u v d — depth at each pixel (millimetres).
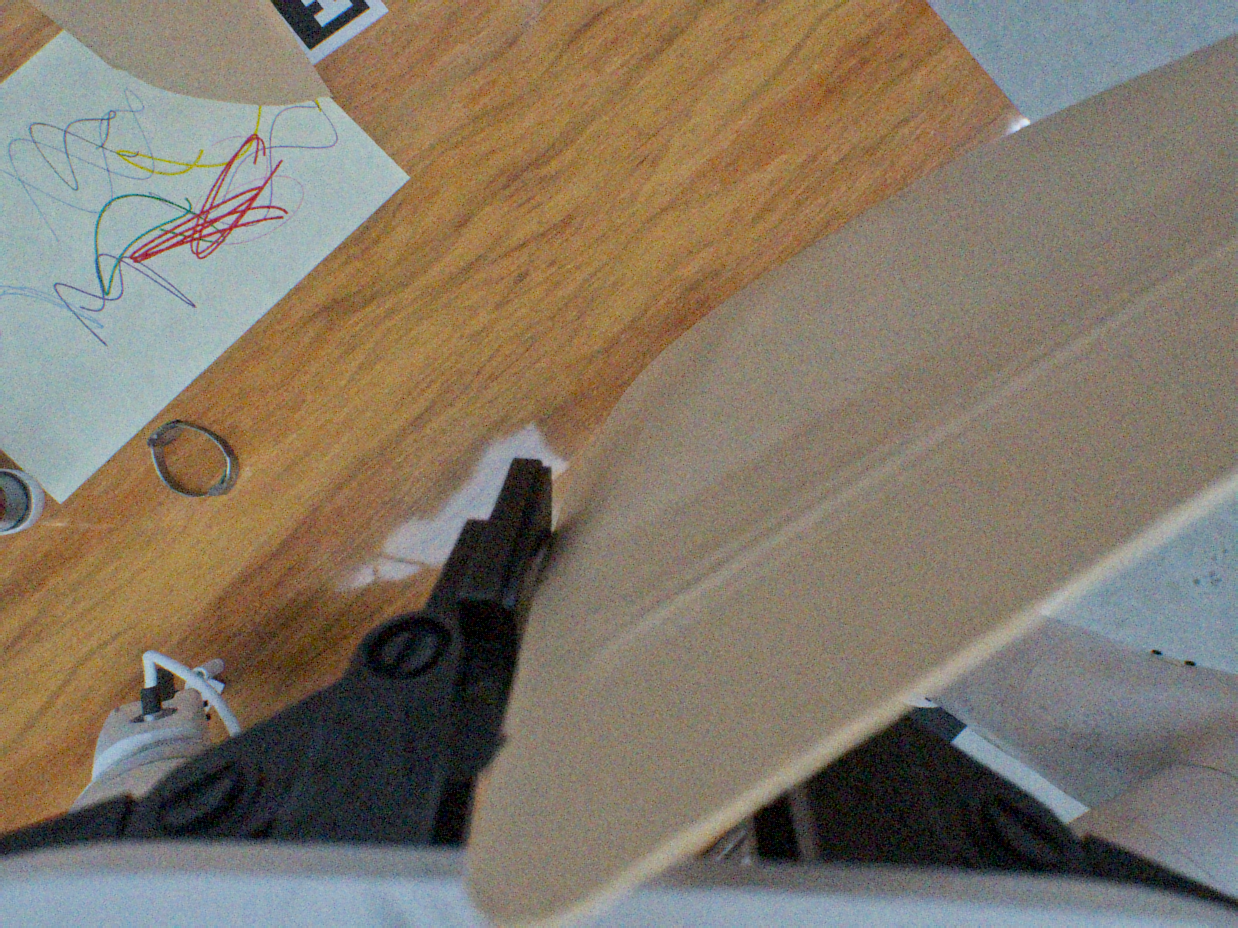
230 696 470
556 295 497
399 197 488
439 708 55
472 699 64
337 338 482
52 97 467
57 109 467
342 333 482
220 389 474
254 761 54
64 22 419
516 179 496
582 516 94
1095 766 275
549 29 500
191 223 474
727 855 484
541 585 73
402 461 484
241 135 478
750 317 109
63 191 466
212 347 473
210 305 474
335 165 484
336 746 51
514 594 70
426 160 490
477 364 490
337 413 481
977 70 531
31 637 459
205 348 473
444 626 66
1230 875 180
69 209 466
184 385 471
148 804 51
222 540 472
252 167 478
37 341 463
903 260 91
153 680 308
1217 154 68
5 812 455
